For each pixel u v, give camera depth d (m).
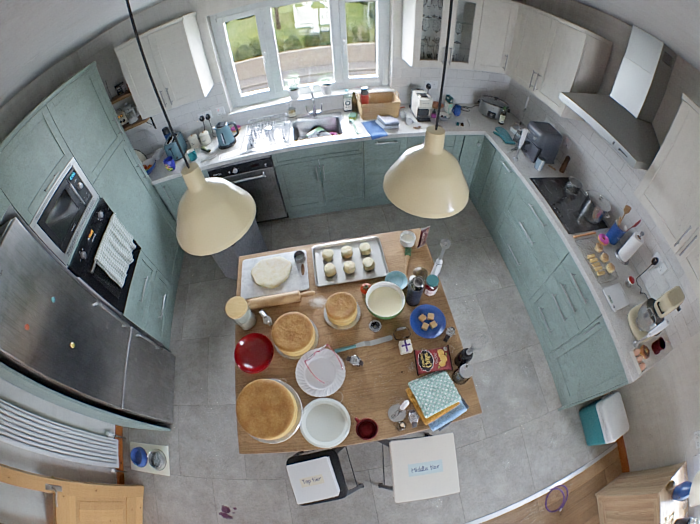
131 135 2.257
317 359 1.302
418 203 0.661
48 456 0.842
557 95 1.623
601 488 1.341
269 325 1.367
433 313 1.405
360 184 2.778
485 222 2.917
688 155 0.703
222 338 2.313
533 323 2.264
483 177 2.684
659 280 1.265
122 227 1.641
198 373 2.130
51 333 0.882
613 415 1.433
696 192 0.709
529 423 1.809
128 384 1.448
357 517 1.525
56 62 0.982
